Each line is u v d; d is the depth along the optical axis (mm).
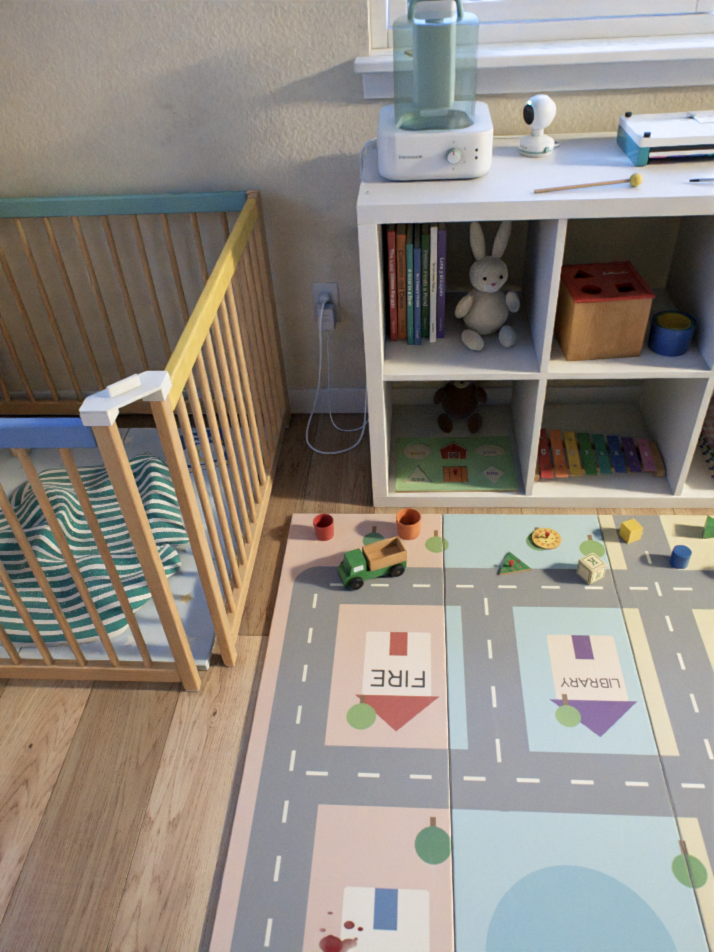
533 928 1119
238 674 1503
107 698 1476
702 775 1285
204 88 1638
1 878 1224
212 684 1488
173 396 1139
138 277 1944
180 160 1743
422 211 1370
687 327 1574
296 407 2169
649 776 1288
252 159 1731
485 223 1795
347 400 2142
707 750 1319
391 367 1631
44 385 2188
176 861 1230
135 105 1670
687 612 1551
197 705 1453
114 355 2051
